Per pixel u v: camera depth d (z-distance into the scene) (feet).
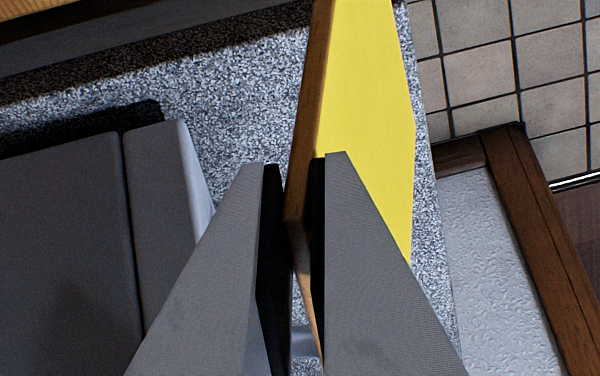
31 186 2.067
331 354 0.448
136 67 2.128
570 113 6.554
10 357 1.834
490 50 6.167
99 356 1.807
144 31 2.216
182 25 2.208
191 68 2.130
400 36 2.159
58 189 2.051
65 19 2.282
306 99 0.633
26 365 1.819
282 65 2.159
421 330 0.453
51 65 2.173
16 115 2.133
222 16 2.205
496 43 6.145
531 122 6.549
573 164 6.820
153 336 0.475
